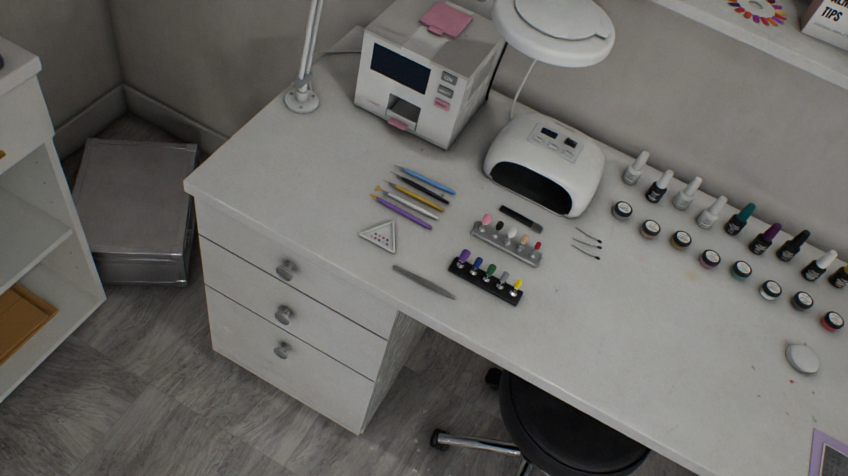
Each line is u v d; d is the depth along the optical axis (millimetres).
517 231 1255
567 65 936
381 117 1371
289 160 1258
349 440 1725
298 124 1321
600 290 1205
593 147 1315
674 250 1301
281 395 1766
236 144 1258
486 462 1757
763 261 1328
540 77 1449
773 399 1128
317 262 1153
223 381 1759
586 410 1072
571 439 1321
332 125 1337
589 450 1313
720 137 1344
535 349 1103
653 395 1090
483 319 1120
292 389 1646
